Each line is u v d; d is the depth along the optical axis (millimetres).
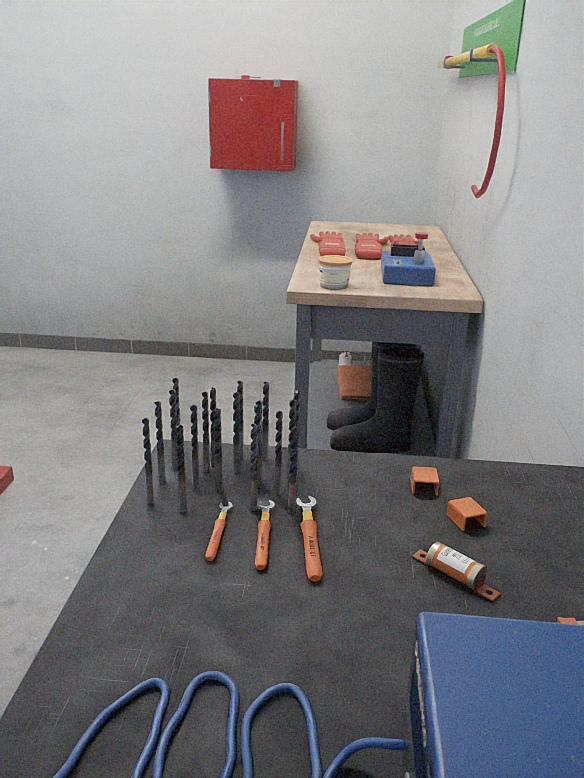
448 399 2179
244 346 3855
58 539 2328
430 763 437
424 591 809
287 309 3752
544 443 1374
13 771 587
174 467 1048
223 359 3889
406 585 818
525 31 1736
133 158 3514
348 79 3272
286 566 846
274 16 3197
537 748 436
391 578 829
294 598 793
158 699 659
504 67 1742
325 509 962
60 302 3865
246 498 983
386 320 2105
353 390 2934
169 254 3695
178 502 970
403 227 3051
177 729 629
